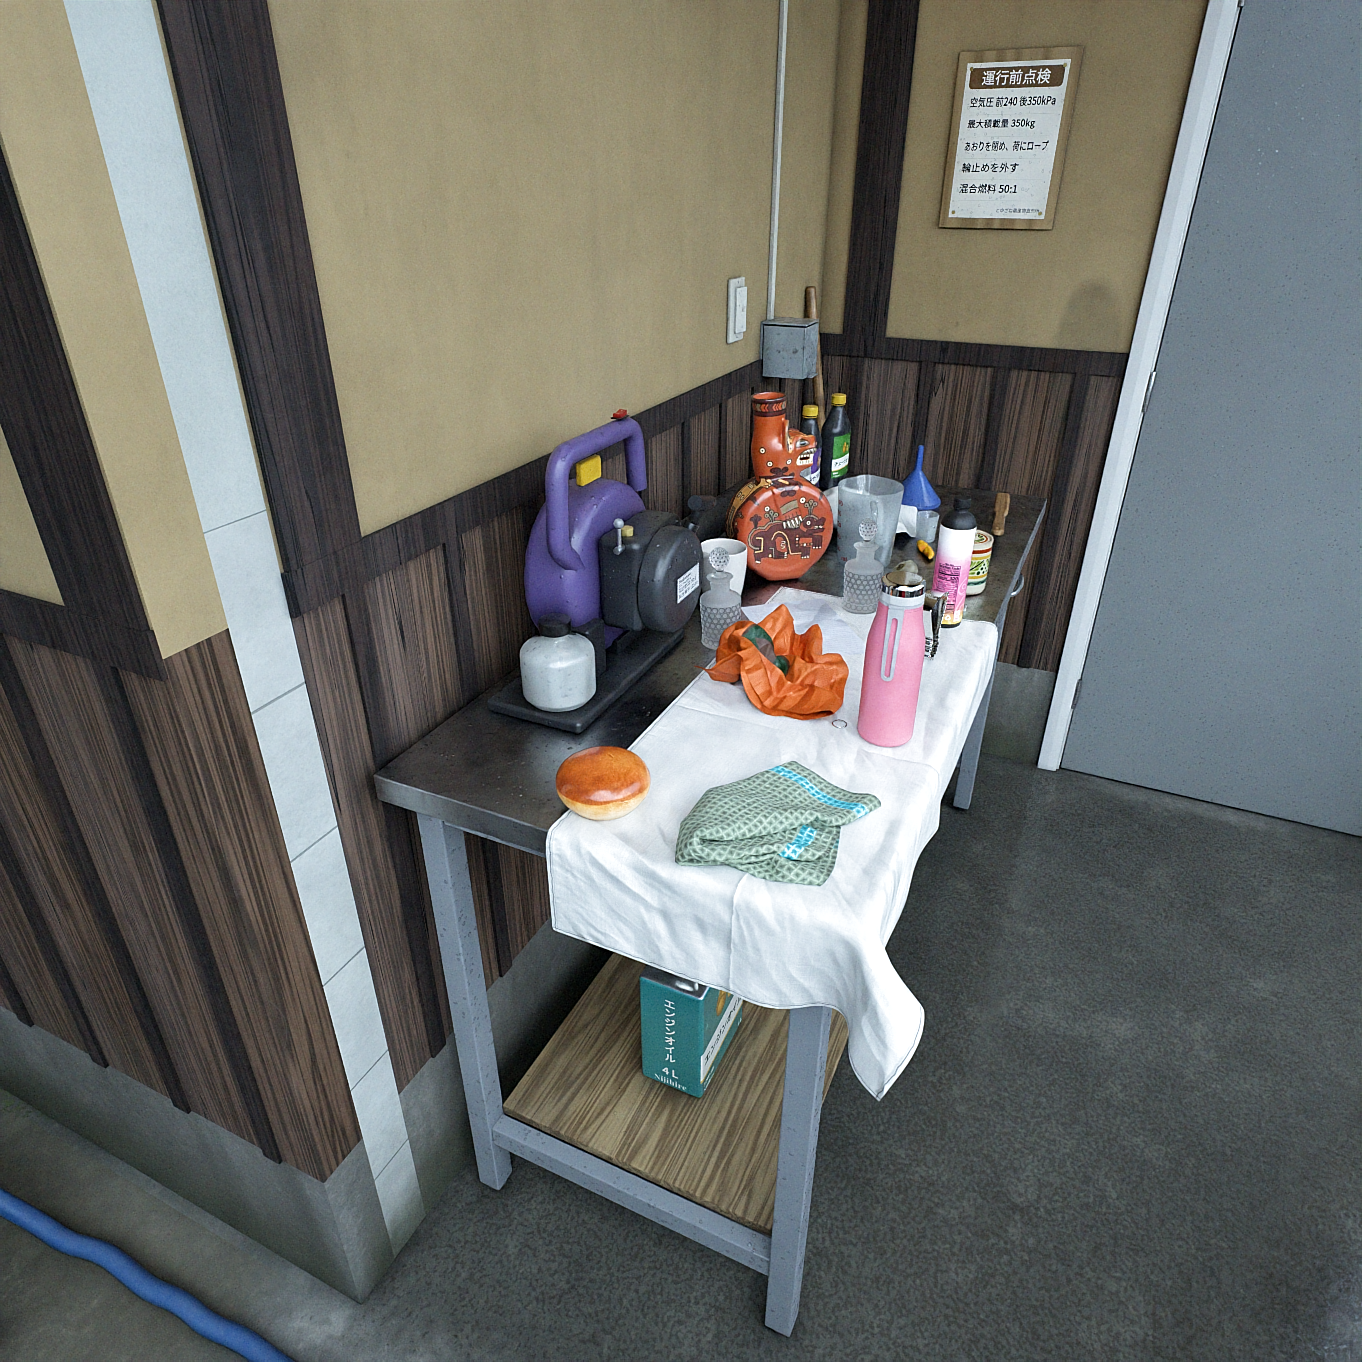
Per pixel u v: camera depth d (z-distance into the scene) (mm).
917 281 2230
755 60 1722
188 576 867
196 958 1098
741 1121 1452
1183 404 2104
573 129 1261
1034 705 2575
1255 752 2373
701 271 1702
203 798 939
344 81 909
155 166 759
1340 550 2096
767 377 2100
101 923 1174
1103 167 1974
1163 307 2029
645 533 1245
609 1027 1611
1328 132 1798
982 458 2345
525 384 1283
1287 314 1950
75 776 1041
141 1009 1242
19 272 703
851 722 1234
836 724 1229
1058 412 2222
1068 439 2233
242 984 1089
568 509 1174
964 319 2222
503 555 1321
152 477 814
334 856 1131
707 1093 1496
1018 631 2502
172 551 846
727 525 1633
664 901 992
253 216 843
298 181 878
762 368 2060
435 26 1000
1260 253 1925
